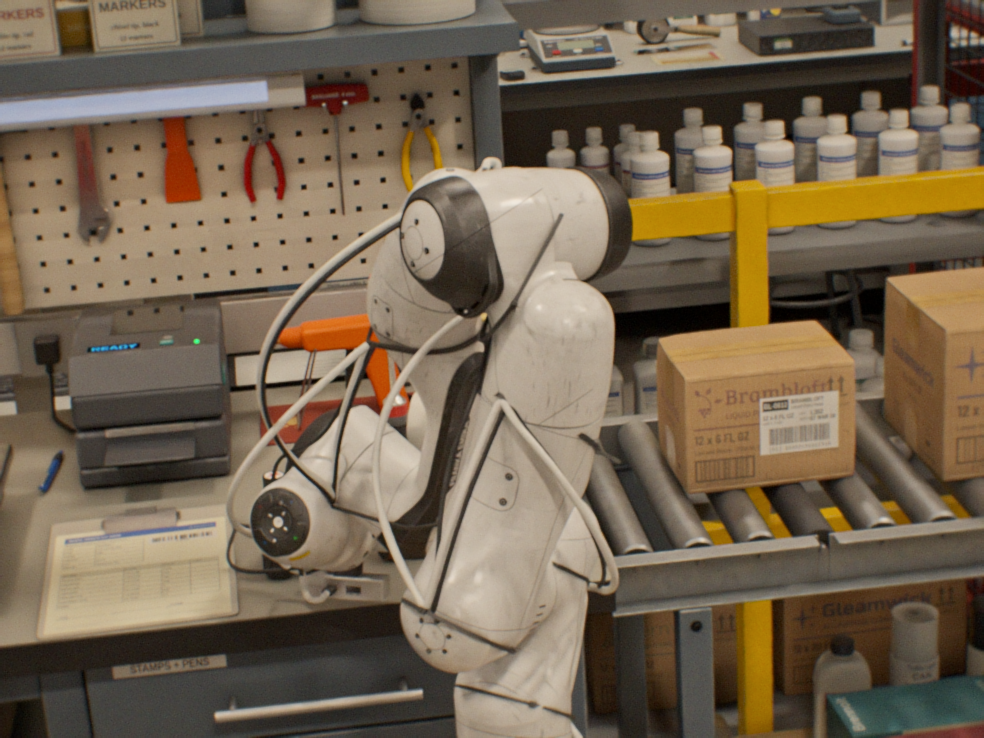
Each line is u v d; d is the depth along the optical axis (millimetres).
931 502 2382
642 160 3131
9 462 2479
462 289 1633
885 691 2750
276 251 2845
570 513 1713
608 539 2381
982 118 5018
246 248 2839
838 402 2429
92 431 2543
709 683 2342
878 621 3454
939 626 3477
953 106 3187
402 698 2235
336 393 2858
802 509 2390
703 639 2321
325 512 1939
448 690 2288
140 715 2252
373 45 2484
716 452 2430
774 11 5212
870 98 3305
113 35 2491
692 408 2407
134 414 2535
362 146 2808
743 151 3296
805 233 3197
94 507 2514
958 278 2552
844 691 2776
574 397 1646
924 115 3317
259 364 1782
